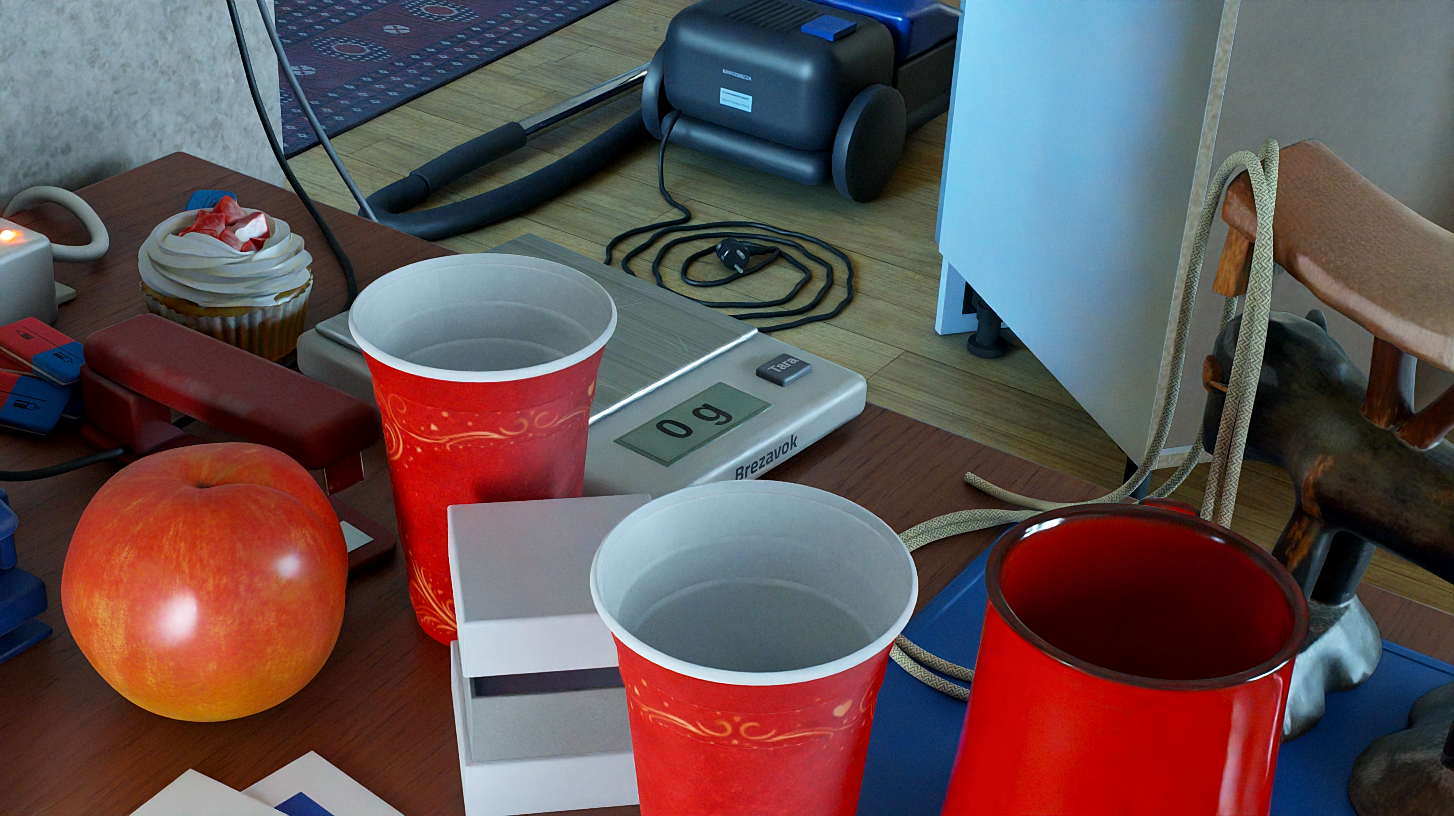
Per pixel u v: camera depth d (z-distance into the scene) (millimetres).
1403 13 1848
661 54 2833
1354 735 631
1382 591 703
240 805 578
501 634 551
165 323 732
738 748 488
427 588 640
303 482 606
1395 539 582
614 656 561
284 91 3011
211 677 578
